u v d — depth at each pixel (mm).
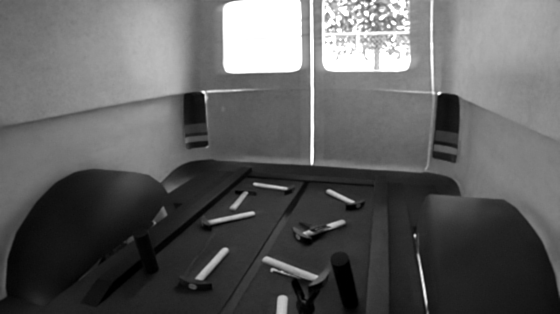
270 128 2648
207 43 2530
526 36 997
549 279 935
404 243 1619
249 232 1773
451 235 1076
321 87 2456
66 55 1536
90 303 1232
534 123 965
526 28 992
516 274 954
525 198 1199
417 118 2325
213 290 1317
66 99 1569
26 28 1327
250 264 1488
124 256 1560
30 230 1412
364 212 1970
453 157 2257
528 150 1155
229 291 1310
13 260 1386
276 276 1399
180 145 2716
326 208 2039
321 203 2113
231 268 1461
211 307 1222
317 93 2489
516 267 965
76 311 1193
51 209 1452
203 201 2073
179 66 2456
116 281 1320
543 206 1062
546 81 887
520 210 1257
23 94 1360
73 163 1741
